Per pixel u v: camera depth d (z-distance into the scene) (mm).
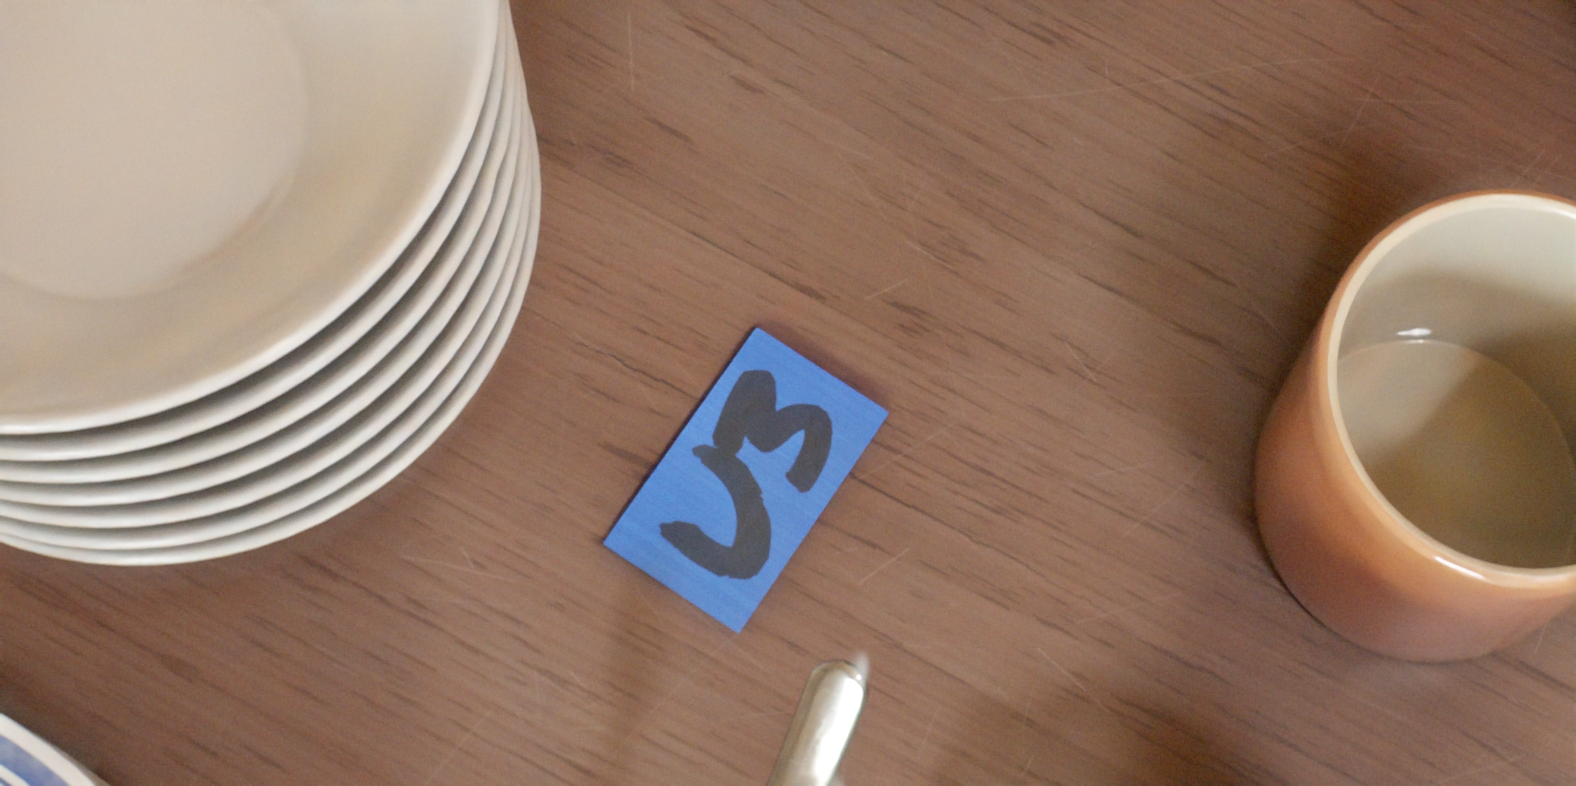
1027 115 701
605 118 693
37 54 568
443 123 517
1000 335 682
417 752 639
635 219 685
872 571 661
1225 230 695
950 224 690
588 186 687
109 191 560
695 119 694
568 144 690
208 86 568
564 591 654
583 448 665
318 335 523
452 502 658
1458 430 676
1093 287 688
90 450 501
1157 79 707
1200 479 674
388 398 565
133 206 559
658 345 675
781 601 657
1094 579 664
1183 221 695
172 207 560
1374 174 703
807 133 695
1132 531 669
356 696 642
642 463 665
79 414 486
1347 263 695
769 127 695
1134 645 660
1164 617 662
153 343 532
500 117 546
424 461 661
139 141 564
